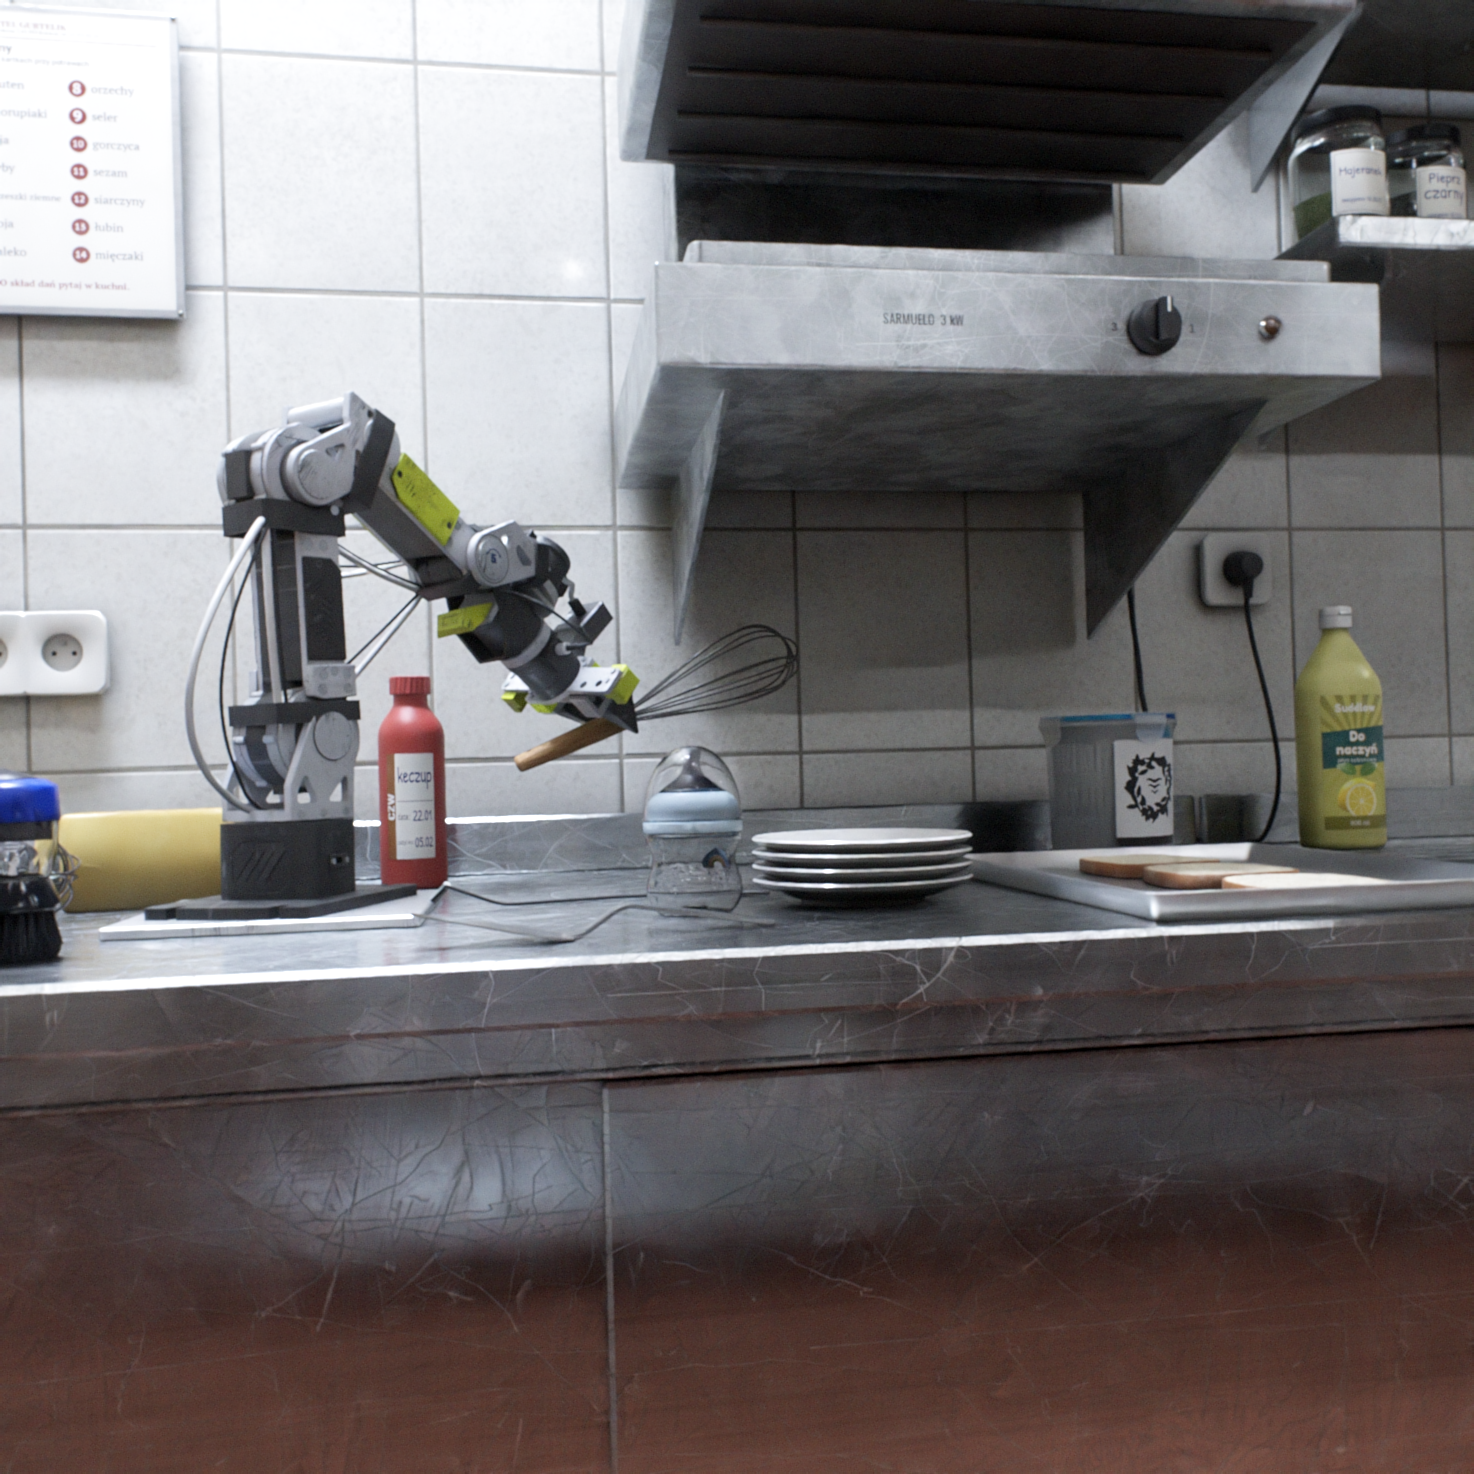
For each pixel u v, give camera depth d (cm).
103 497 140.5
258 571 105.4
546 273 148.4
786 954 79.8
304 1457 79.2
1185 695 159.5
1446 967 86.7
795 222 141.5
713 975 79.1
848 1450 82.2
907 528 154.4
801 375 106.2
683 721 149.8
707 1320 81.0
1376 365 112.2
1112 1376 85.0
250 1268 78.9
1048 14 112.6
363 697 144.3
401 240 145.9
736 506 151.2
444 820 128.6
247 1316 78.9
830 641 152.7
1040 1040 84.6
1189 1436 85.7
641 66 119.2
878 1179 82.9
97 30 139.6
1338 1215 87.7
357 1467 79.7
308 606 103.1
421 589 120.9
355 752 107.0
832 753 152.4
